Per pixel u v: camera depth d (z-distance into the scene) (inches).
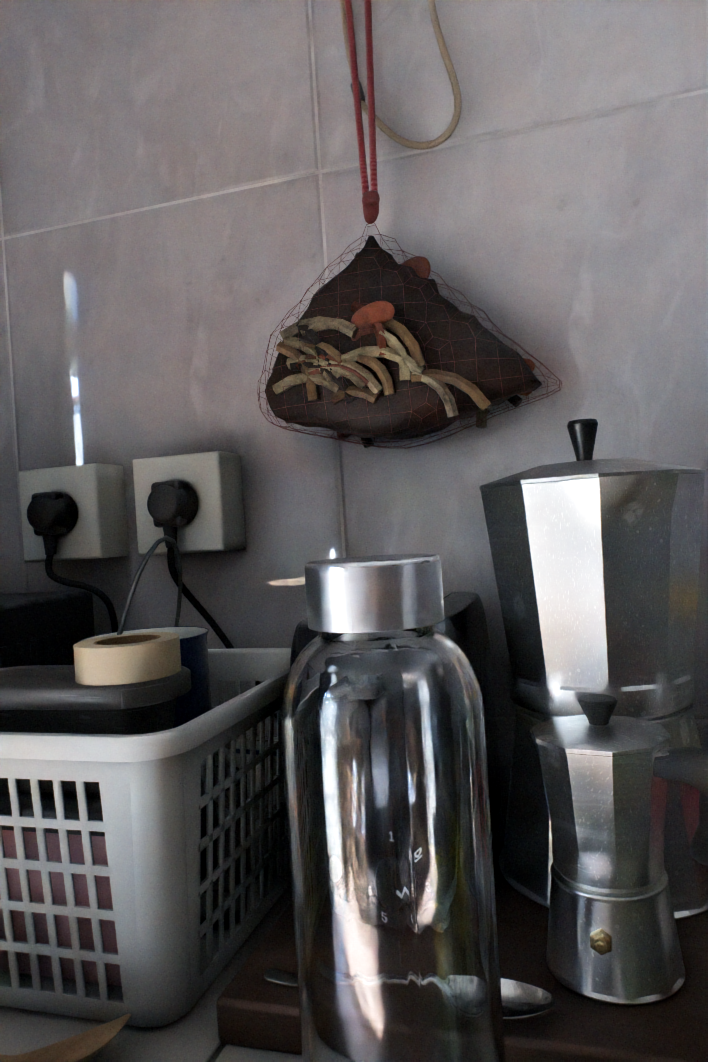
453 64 23.57
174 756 14.10
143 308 26.93
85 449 27.75
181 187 26.40
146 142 26.77
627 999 12.84
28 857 15.55
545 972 14.01
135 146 26.90
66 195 27.77
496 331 21.04
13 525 28.75
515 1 22.98
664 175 21.86
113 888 14.20
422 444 24.09
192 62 26.18
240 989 14.07
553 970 13.81
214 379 26.17
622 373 22.30
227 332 25.99
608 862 13.11
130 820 13.95
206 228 26.15
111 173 27.20
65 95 27.70
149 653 15.04
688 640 16.68
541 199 22.88
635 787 12.98
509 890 17.18
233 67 25.74
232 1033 13.73
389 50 24.15
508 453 23.31
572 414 22.74
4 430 28.78
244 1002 13.71
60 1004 14.82
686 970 13.80
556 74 22.68
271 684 17.73
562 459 22.85
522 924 15.71
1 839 14.89
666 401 21.97
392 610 8.60
